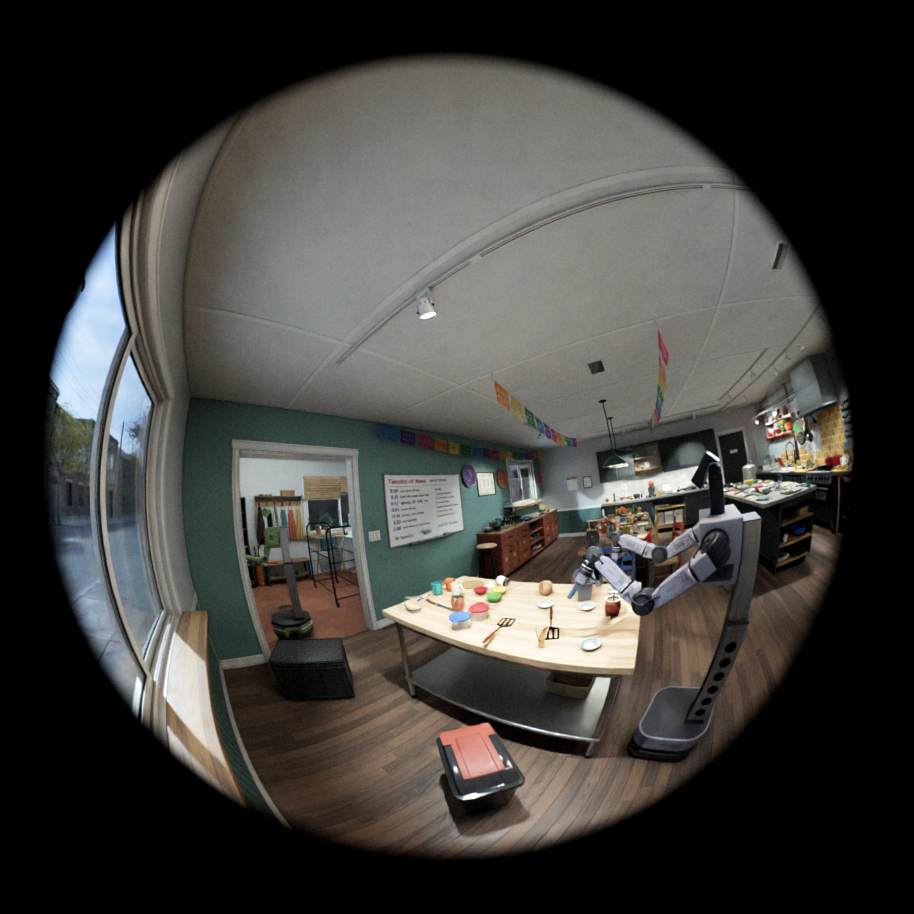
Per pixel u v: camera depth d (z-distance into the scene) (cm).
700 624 114.5
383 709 118.6
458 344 166.6
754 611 70.9
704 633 100.0
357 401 246.0
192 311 71.2
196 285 58.3
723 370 174.9
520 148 34.8
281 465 477.4
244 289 77.2
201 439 156.7
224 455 174.1
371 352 162.5
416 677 138.0
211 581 138.8
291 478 491.0
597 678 100.8
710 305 86.9
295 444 232.7
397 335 148.3
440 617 134.8
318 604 322.6
